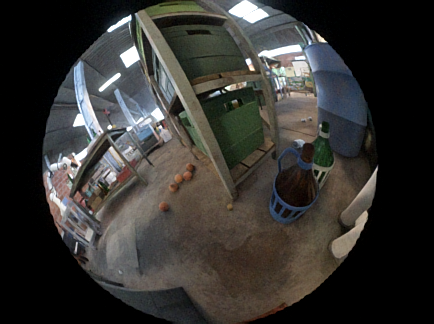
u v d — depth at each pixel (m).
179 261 0.277
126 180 0.876
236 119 0.387
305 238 0.158
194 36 0.135
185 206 0.572
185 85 0.190
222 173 0.360
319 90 0.232
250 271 0.167
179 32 0.103
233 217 0.406
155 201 0.718
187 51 0.170
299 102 1.310
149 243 0.388
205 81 0.213
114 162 2.488
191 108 0.224
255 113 0.421
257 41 3.663
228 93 0.319
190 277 0.194
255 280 0.122
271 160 0.577
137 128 6.863
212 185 0.633
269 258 0.182
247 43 0.172
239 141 0.436
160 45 0.096
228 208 0.418
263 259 0.190
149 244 0.382
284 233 0.234
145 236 0.440
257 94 0.719
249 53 0.218
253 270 0.166
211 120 0.344
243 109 0.382
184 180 0.800
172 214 0.550
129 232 0.482
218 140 0.388
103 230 0.541
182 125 0.853
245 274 0.162
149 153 2.503
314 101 1.102
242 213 0.403
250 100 0.378
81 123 3.072
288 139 0.647
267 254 0.201
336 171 0.221
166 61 0.136
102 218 0.803
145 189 0.954
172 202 0.641
